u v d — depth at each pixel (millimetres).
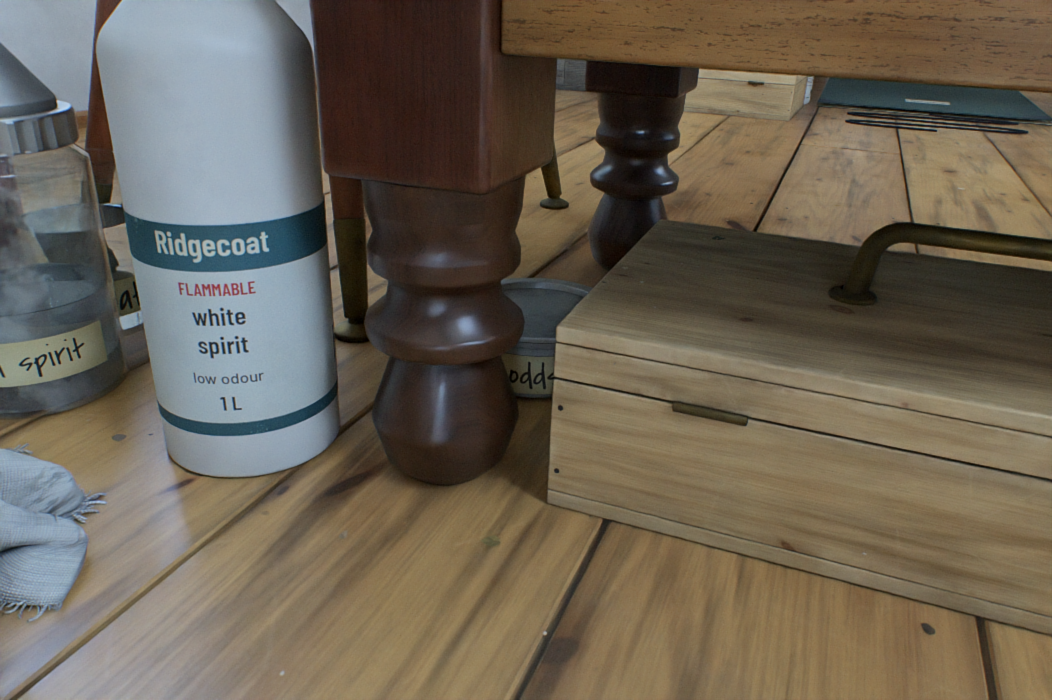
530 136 325
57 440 406
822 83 2205
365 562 330
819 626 306
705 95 1566
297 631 293
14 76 384
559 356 338
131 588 311
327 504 365
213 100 309
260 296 347
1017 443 282
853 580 327
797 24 244
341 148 311
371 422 433
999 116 1620
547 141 345
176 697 265
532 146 330
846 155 1218
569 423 349
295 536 343
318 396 388
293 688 270
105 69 314
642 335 327
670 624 304
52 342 413
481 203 316
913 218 887
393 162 305
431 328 338
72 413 431
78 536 318
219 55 304
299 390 376
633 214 642
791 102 1508
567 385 342
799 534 328
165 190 322
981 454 289
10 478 333
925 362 312
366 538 344
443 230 317
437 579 322
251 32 312
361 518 356
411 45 285
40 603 298
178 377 359
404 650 287
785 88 1504
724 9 250
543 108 333
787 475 320
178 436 377
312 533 345
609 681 278
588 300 361
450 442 356
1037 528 291
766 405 312
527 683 290
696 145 1248
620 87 598
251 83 314
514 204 331
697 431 327
